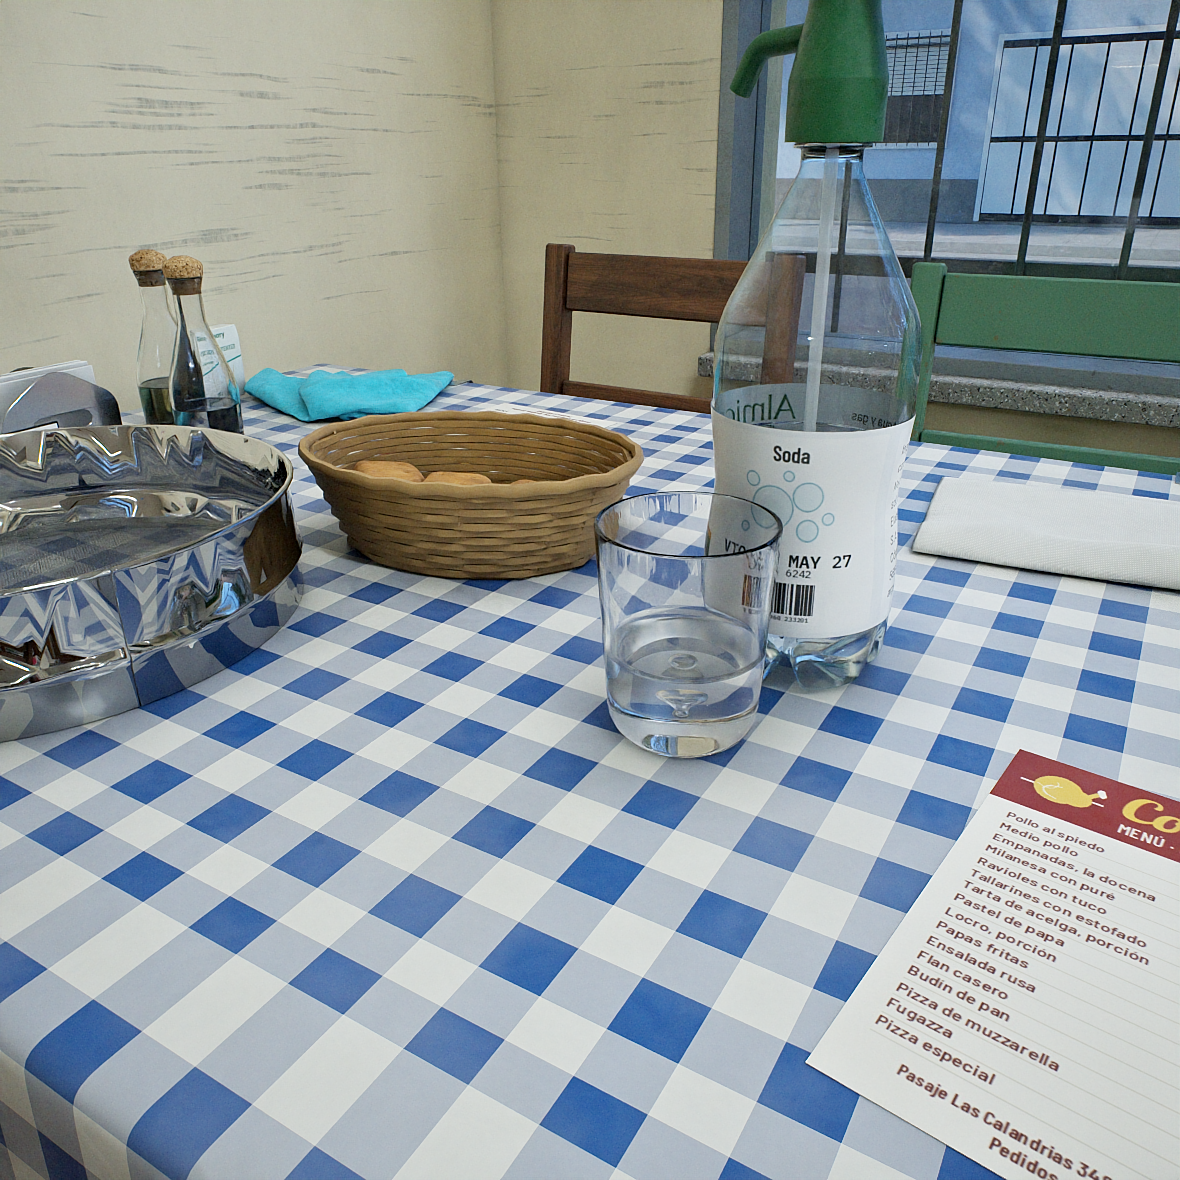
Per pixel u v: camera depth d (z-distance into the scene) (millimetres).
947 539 647
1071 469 817
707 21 1385
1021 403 1307
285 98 1242
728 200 1457
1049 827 391
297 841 389
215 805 411
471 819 400
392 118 1408
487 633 554
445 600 595
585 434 695
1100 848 379
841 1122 275
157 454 694
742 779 424
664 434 930
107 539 671
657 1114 278
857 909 351
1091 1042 298
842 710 474
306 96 1269
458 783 423
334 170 1334
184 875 371
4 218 978
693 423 966
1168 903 351
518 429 725
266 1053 298
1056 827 391
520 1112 279
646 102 1471
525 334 1729
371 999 316
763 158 1593
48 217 1015
